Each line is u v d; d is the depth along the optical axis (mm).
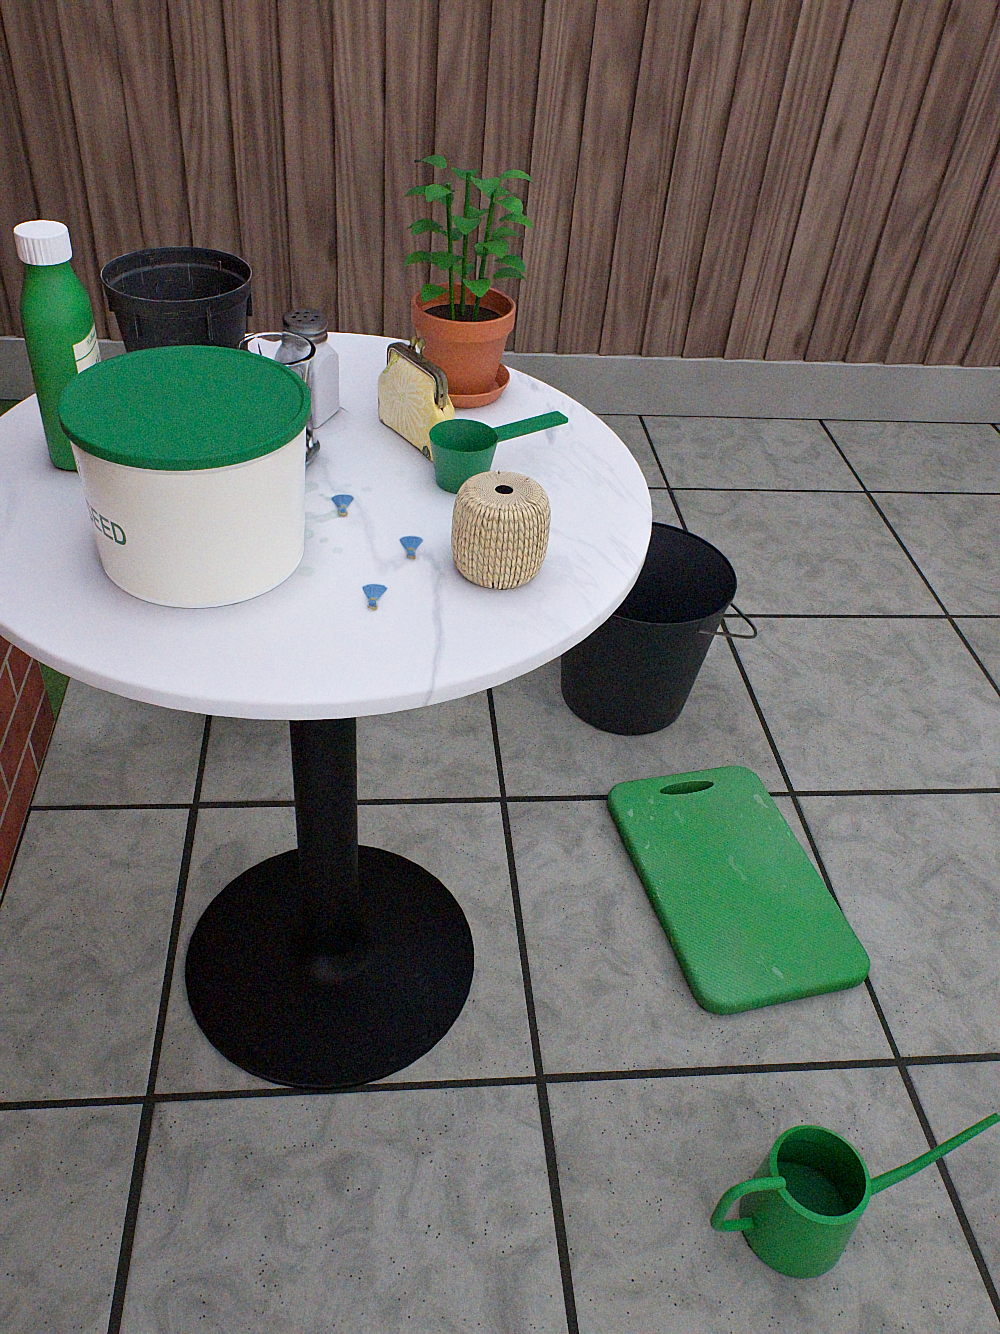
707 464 2498
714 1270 1166
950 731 1856
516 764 1720
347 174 2237
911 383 2666
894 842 1653
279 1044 1312
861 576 2195
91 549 848
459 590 843
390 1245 1160
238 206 2267
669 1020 1392
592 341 2532
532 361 2537
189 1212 1171
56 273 843
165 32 2051
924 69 2216
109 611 792
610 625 1620
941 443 2664
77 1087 1267
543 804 1660
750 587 2138
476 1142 1252
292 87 2123
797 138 2276
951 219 2418
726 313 2518
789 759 1776
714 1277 1161
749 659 1966
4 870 1471
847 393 2667
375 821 1610
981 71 2218
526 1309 1122
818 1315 1139
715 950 1443
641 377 2589
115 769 1648
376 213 2300
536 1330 1108
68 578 818
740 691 1896
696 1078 1334
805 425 2684
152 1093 1270
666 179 2311
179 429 742
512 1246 1168
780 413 2686
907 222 2414
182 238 2296
